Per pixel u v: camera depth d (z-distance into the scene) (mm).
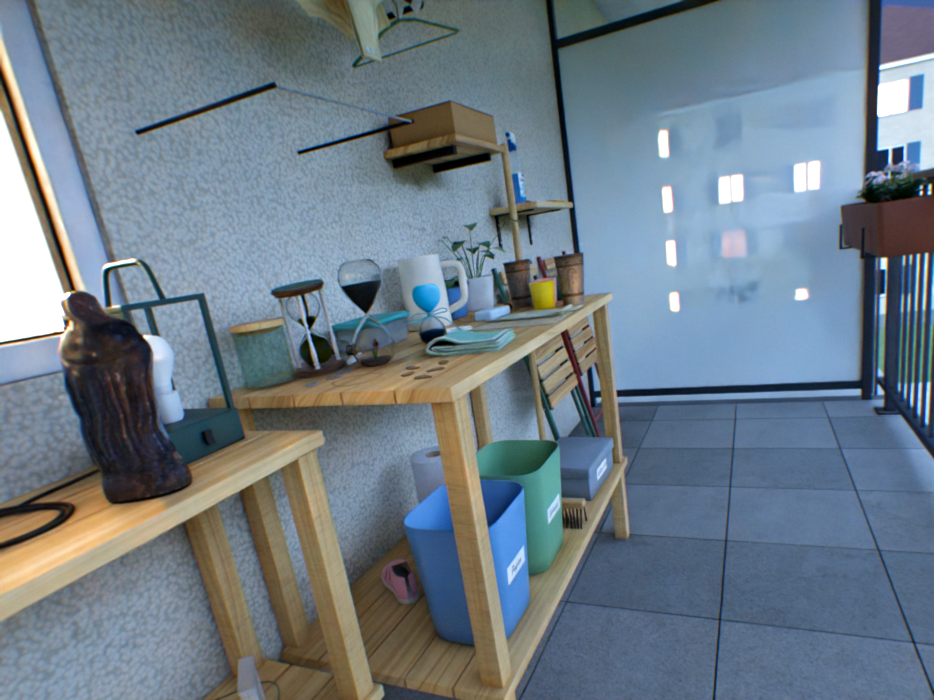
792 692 1192
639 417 3080
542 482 1230
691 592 1566
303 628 1167
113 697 865
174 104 986
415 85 1706
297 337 1237
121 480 654
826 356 2835
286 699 957
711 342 3031
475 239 2046
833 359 2826
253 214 1136
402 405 1596
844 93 2510
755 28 2568
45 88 818
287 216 1220
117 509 644
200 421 795
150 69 949
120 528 587
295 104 1250
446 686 988
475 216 2051
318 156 1312
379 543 1481
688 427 2818
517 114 2455
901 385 2376
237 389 1056
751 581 1572
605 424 1806
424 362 1037
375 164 1512
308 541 855
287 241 1218
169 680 946
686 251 2950
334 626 889
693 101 2744
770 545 1726
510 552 1071
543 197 2730
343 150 1394
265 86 803
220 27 1077
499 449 1434
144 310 856
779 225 2752
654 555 1771
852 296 2717
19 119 806
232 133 1095
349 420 1387
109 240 880
